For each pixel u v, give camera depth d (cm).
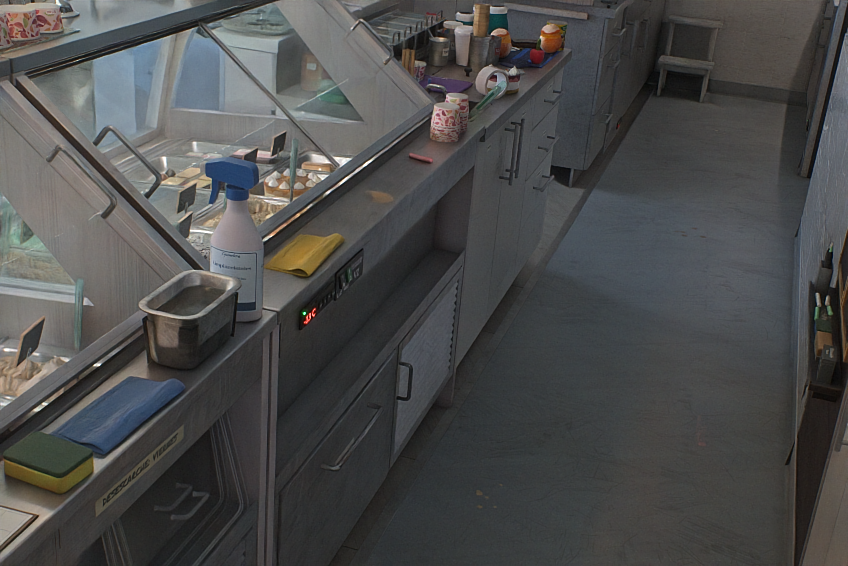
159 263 189.8
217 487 199.5
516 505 300.9
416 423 307.0
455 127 291.0
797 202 564.8
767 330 418.6
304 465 222.2
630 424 345.8
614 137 650.8
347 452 236.0
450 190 318.6
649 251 484.7
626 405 356.7
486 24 372.4
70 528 140.7
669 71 780.8
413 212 262.7
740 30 756.4
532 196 419.4
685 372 381.3
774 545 293.9
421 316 290.2
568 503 303.7
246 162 176.9
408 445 324.3
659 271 464.3
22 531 130.4
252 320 185.4
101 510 147.2
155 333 166.3
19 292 203.4
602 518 298.6
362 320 274.0
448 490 304.8
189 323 164.2
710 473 323.6
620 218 521.3
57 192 190.8
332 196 244.2
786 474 326.1
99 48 214.1
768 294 450.8
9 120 188.6
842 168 356.2
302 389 242.1
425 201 271.0
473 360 377.0
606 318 416.9
